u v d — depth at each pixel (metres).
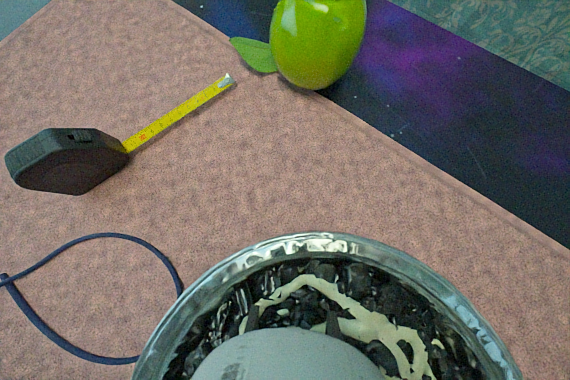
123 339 0.151
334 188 0.171
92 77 0.200
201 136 0.184
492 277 0.154
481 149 0.180
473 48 0.202
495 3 0.172
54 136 0.133
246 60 0.182
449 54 0.201
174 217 0.169
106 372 0.146
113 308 0.155
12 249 0.166
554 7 0.156
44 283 0.160
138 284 0.159
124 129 0.187
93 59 0.205
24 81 0.201
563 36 0.165
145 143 0.184
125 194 0.174
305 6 0.125
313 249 0.119
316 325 0.111
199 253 0.162
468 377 0.113
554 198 0.169
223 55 0.202
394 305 0.118
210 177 0.176
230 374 0.056
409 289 0.123
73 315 0.155
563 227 0.164
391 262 0.117
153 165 0.179
